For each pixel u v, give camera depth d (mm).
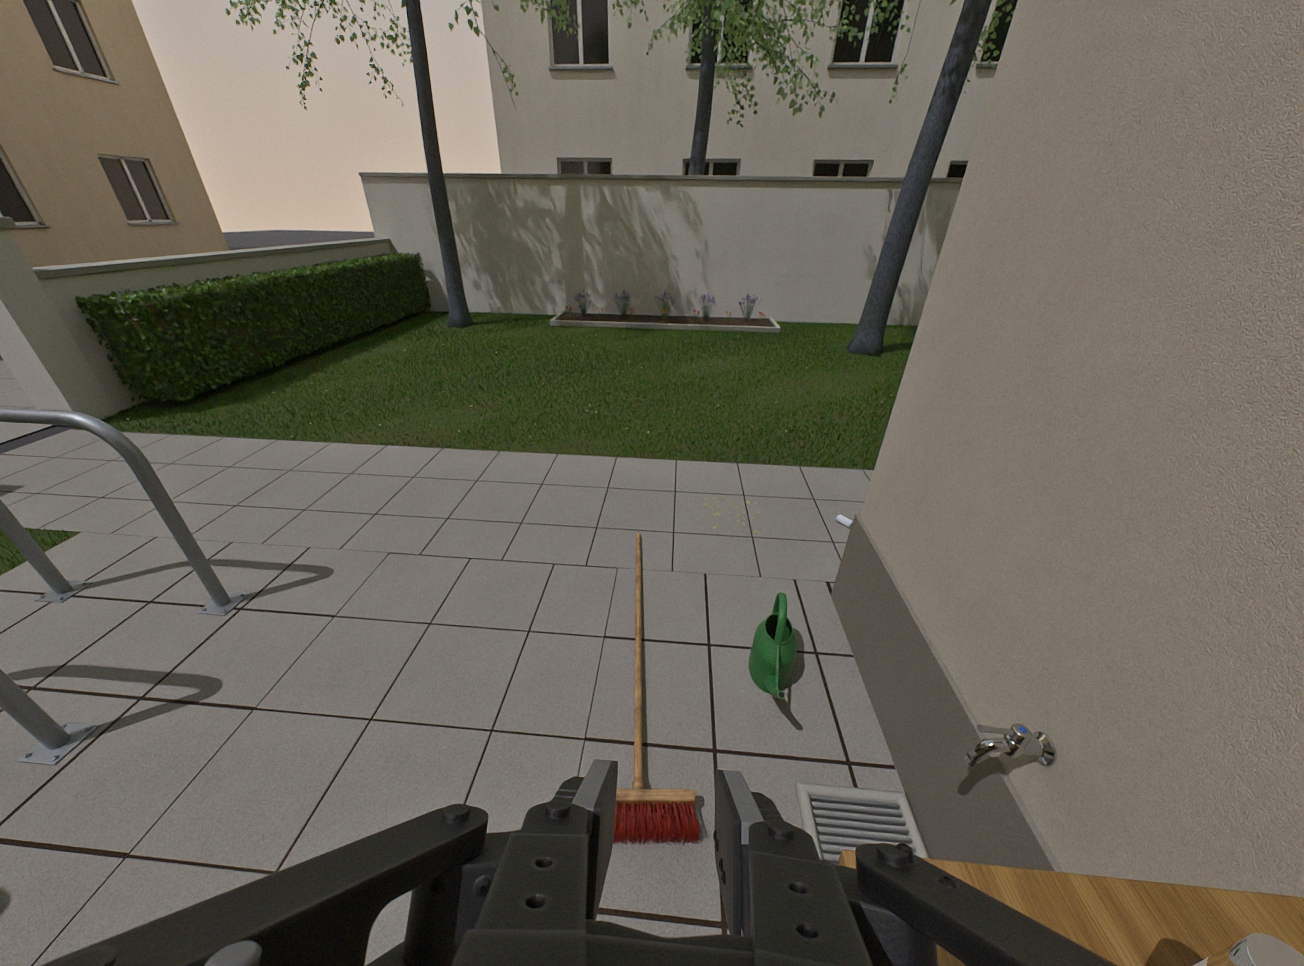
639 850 1182
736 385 4370
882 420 3675
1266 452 563
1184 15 684
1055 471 870
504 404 3842
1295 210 548
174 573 2045
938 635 1213
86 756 1365
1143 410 713
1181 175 676
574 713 1501
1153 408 698
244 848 1175
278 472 2829
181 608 1869
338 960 62
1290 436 541
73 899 1085
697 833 1176
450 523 2395
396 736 1428
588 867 94
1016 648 943
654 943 58
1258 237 582
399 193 6489
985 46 4739
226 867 1142
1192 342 650
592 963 54
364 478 2780
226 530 2319
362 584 2003
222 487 2671
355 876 66
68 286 3280
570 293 6968
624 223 6441
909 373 1436
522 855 65
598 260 6706
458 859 80
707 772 1349
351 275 5401
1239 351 595
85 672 1609
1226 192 619
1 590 1943
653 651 1716
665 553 2208
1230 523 595
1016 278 999
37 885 1106
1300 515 529
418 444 3197
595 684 1596
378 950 1017
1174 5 699
